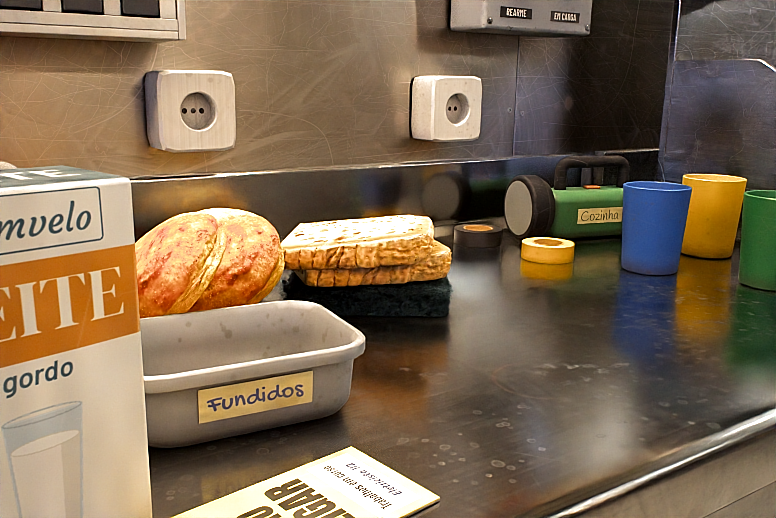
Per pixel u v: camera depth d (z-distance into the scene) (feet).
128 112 2.589
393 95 3.176
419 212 3.290
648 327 2.113
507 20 3.131
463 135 3.231
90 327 0.951
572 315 2.213
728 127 3.389
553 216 3.165
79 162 2.532
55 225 0.897
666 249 2.660
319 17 2.916
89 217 0.927
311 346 1.716
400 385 1.683
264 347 1.721
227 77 2.596
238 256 1.931
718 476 1.453
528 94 3.606
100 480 1.000
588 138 3.902
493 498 1.228
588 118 3.872
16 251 0.867
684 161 3.596
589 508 1.243
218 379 1.328
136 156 2.634
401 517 1.158
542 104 3.671
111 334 0.976
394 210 3.213
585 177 3.950
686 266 2.839
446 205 3.367
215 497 1.219
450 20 3.237
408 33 3.156
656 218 2.630
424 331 2.051
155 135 2.553
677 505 1.391
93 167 2.561
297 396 1.433
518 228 3.246
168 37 2.365
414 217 2.273
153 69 2.606
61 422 0.943
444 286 2.178
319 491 1.222
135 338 1.004
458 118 3.263
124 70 2.553
